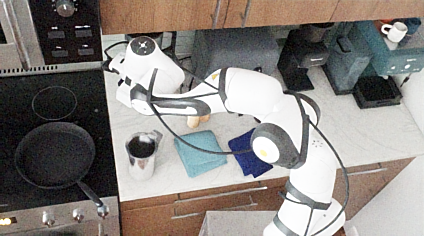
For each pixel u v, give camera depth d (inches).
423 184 72.24
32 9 41.10
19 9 40.68
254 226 60.24
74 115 63.07
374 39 65.82
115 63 50.51
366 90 73.35
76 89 65.84
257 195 70.28
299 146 38.60
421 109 70.76
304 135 38.83
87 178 57.59
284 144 37.33
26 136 57.96
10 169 56.77
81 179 57.38
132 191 57.60
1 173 56.27
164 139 63.07
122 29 49.23
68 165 58.08
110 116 64.06
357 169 71.03
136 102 45.25
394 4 56.51
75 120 62.59
